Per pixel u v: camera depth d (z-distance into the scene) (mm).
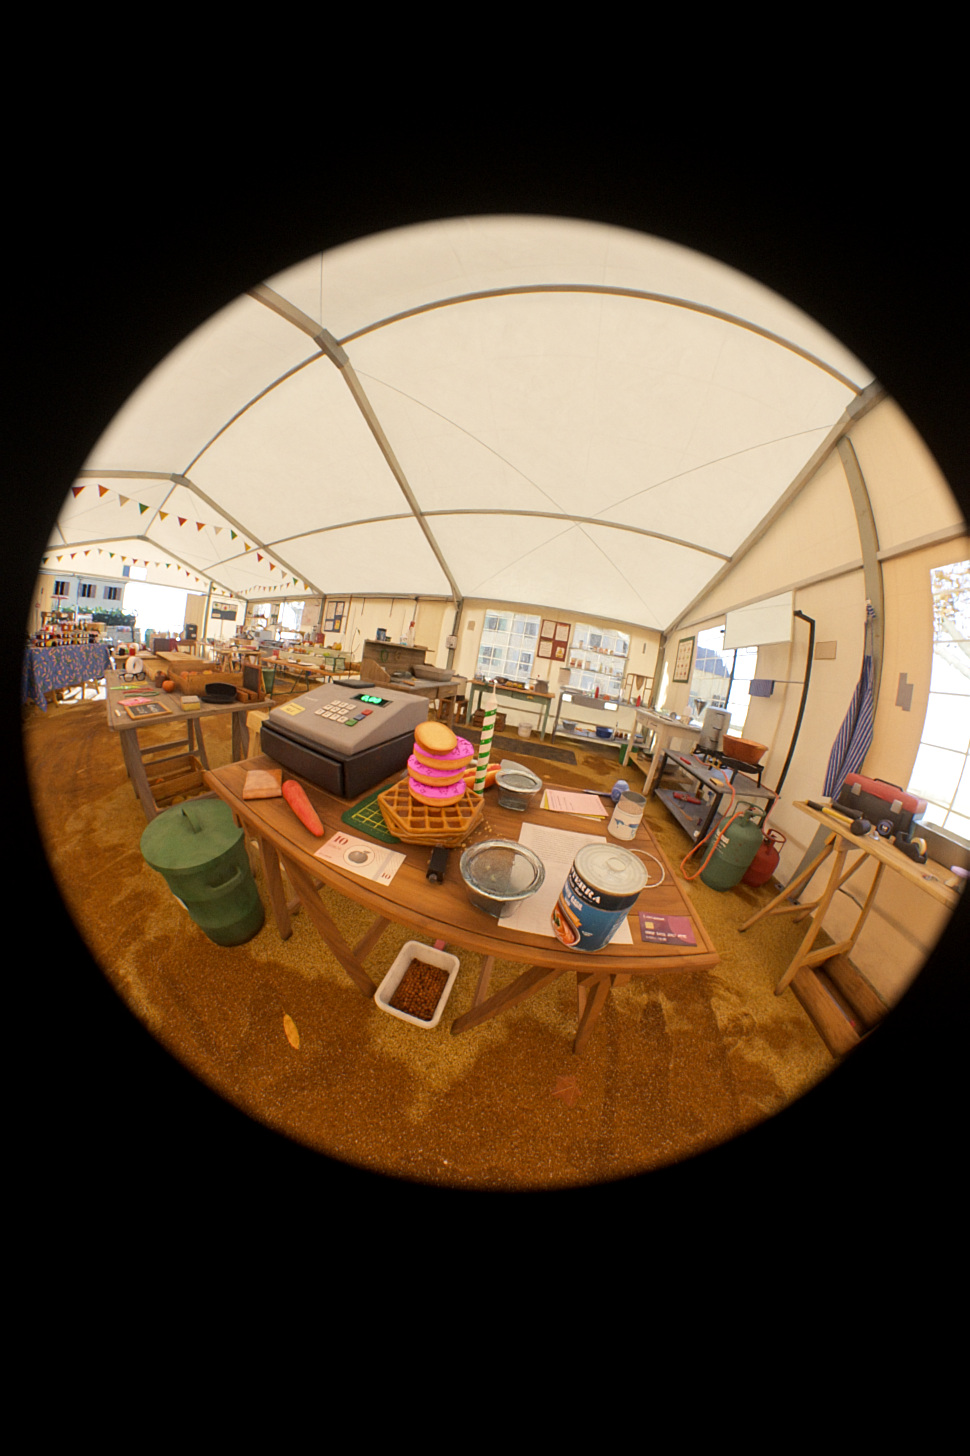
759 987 387
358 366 820
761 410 616
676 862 1332
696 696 2873
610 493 1932
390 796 405
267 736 432
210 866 325
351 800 427
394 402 1213
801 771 1104
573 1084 234
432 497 2396
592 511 2237
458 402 1249
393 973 483
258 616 5599
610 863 245
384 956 587
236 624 5767
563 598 4017
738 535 1767
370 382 988
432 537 3041
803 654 1206
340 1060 202
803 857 841
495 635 4647
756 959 519
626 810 466
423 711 695
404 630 4942
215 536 2672
